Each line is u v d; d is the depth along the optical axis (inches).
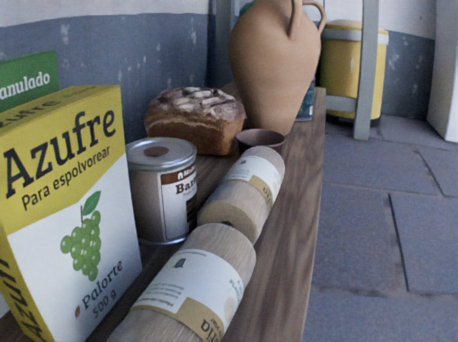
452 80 43.15
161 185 12.62
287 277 12.09
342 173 35.50
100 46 23.92
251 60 22.44
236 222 12.69
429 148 43.48
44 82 10.44
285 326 9.88
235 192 13.08
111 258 10.22
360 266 21.72
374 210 28.41
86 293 8.98
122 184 10.45
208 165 21.26
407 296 18.57
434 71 52.25
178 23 36.47
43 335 7.66
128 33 27.27
